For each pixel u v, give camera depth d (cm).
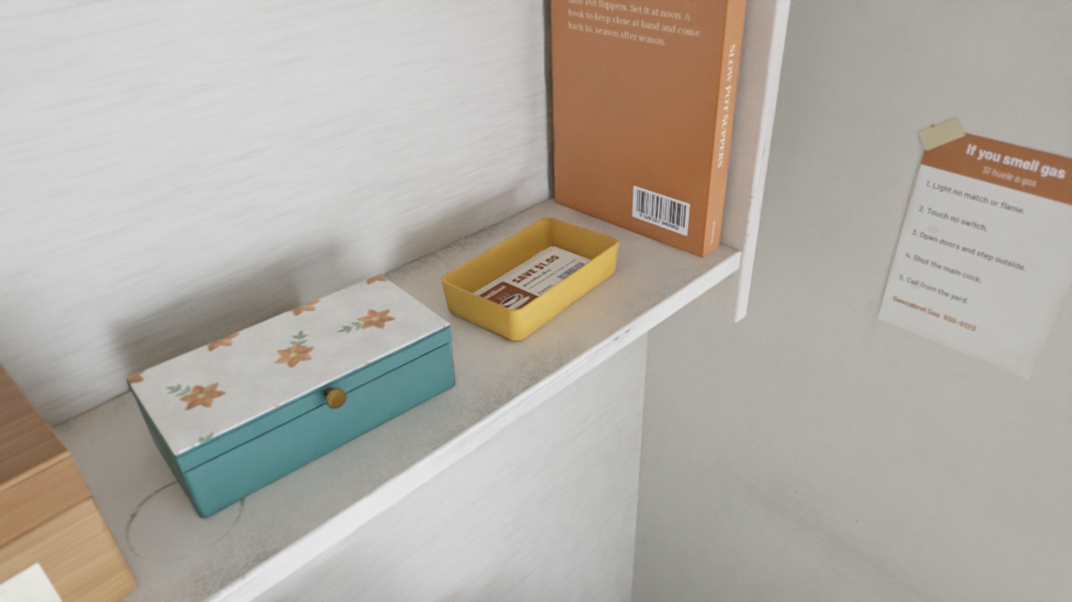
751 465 93.8
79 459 43.9
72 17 39.3
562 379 50.4
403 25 54.3
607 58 60.4
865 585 88.1
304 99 50.8
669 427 102.4
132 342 48.4
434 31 56.4
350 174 55.8
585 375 90.4
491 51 61.1
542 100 67.6
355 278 59.7
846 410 79.9
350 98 53.4
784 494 91.7
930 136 62.1
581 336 53.1
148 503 40.8
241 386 41.4
